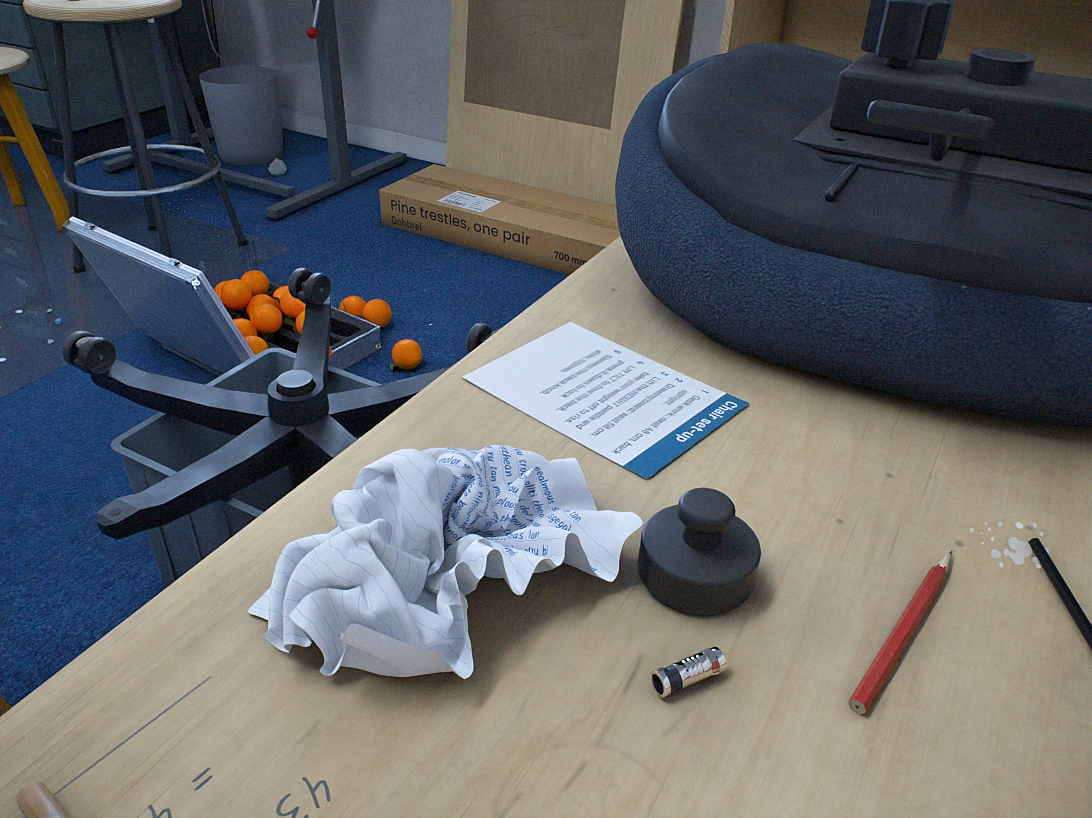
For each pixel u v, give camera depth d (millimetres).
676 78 699
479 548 373
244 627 390
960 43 2087
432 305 2181
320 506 459
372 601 361
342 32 2999
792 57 791
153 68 3108
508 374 569
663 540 409
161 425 1246
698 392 557
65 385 1843
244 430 1202
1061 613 410
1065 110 577
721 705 363
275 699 359
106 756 336
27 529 1479
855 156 620
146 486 1194
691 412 538
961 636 397
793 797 329
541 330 620
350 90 3101
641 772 336
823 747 347
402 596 361
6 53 2332
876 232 522
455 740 346
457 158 2793
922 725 357
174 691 361
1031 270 493
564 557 419
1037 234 519
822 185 578
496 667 376
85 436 1698
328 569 363
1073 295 491
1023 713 363
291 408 1148
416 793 327
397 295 2221
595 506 453
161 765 334
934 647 391
